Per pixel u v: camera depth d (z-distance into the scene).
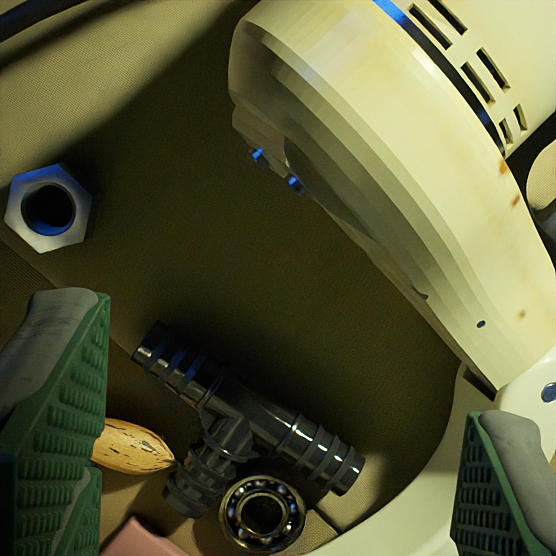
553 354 0.446
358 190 0.357
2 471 0.150
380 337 0.486
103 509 0.495
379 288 0.482
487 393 0.475
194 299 0.478
